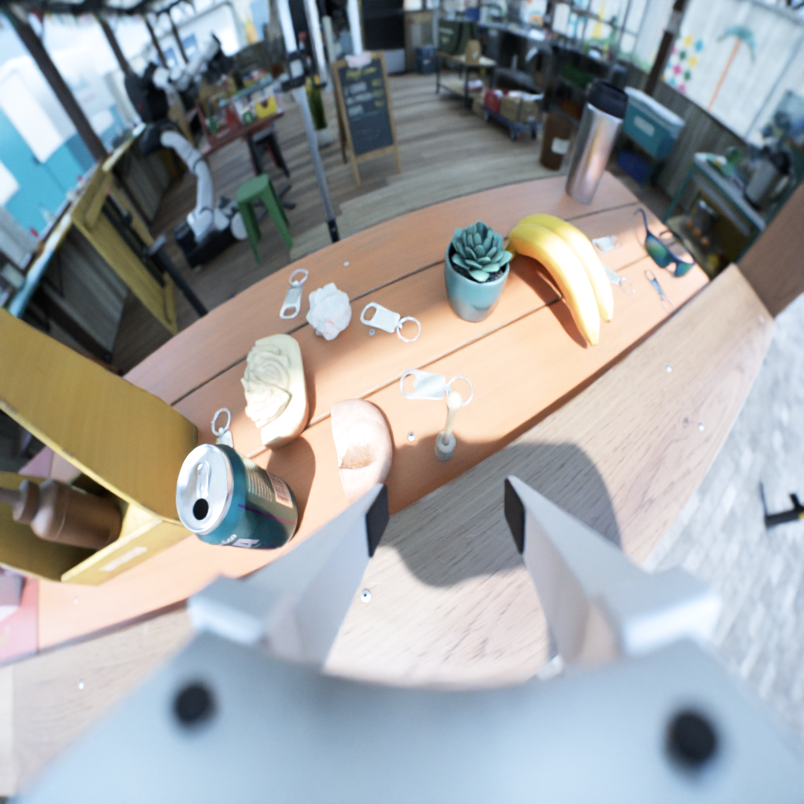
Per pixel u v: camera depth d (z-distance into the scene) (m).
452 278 0.308
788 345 1.384
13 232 2.429
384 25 3.280
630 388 0.250
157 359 0.368
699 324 0.283
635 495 0.208
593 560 0.051
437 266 0.397
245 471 0.180
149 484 0.196
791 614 0.627
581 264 0.294
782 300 0.261
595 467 0.222
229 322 0.382
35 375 0.096
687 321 0.285
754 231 0.996
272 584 0.054
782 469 0.976
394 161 2.373
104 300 1.660
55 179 2.220
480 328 0.349
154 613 0.219
